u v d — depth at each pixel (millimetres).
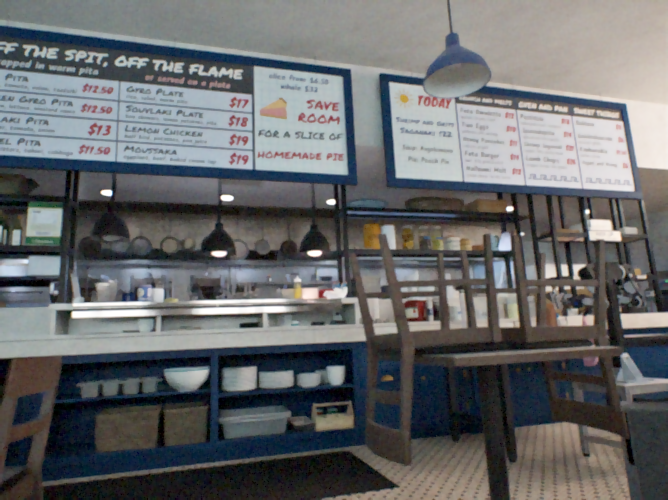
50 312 3416
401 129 3856
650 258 4684
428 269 7702
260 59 3611
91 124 3174
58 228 3567
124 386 3175
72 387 3444
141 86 3322
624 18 3502
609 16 3472
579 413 2079
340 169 3629
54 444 3296
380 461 3083
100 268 6323
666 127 4854
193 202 5148
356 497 2414
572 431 3712
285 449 3402
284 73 3658
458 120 4035
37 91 3119
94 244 5093
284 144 3539
